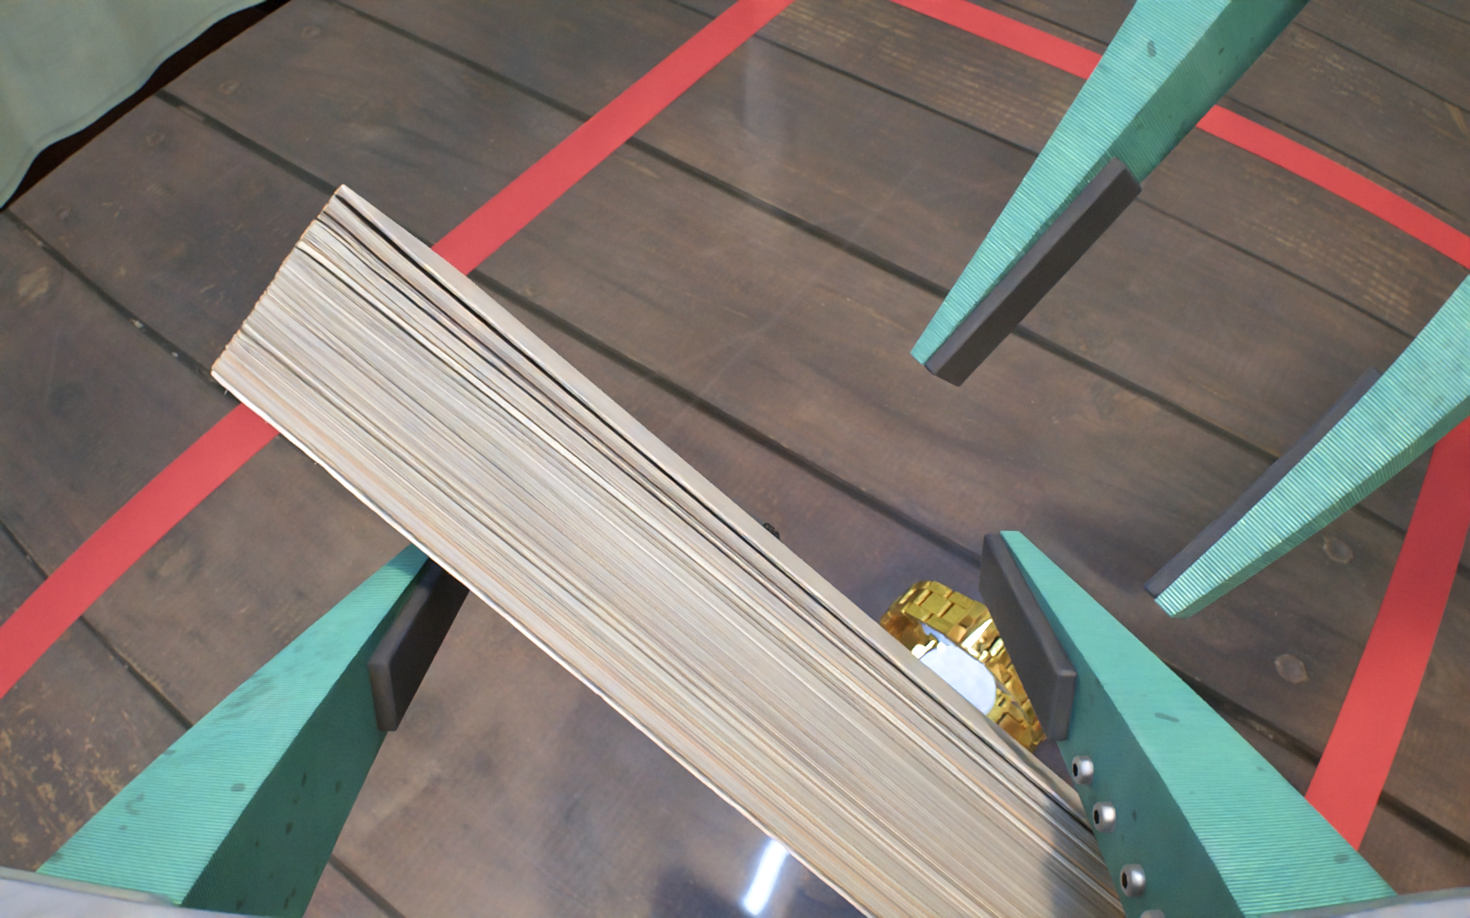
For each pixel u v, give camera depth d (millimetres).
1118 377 510
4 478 486
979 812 104
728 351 523
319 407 100
